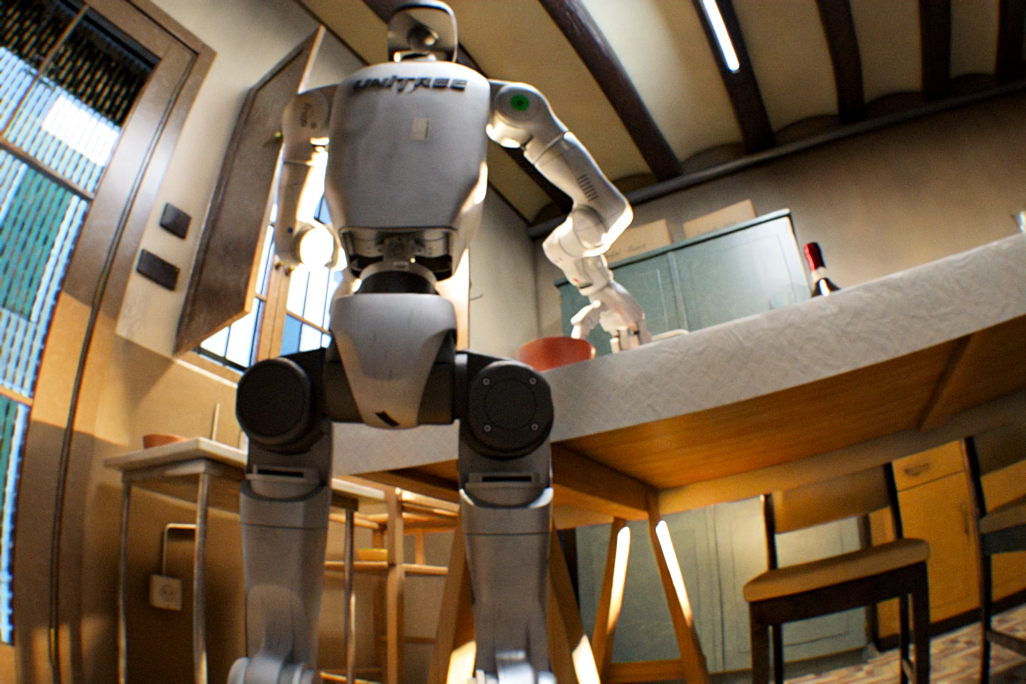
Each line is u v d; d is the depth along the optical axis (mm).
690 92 3059
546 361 827
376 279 609
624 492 1163
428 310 581
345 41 2558
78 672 863
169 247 1509
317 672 462
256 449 596
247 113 1816
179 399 1429
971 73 2572
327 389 553
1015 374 839
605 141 3436
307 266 800
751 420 894
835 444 1134
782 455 1166
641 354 688
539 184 3514
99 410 1192
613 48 2736
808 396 807
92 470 1126
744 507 2115
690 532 2187
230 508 1319
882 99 2908
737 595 1978
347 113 684
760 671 811
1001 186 2307
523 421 560
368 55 2682
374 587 1726
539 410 564
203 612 836
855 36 2361
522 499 561
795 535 1954
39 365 1068
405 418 567
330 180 643
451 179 649
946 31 2165
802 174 3063
